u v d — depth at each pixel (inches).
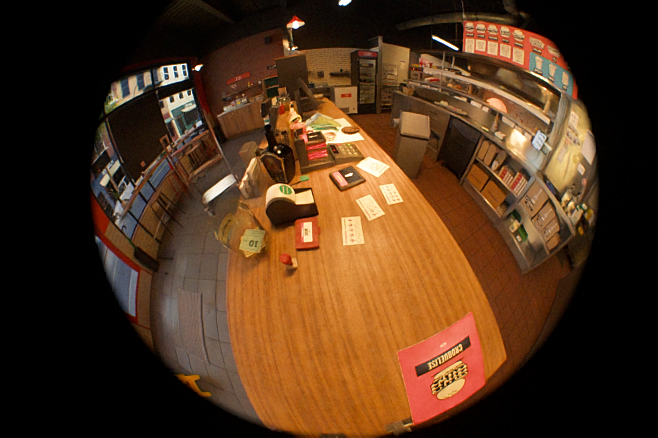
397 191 18.76
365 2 71.35
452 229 50.04
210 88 95.75
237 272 10.95
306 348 6.48
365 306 9.41
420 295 9.47
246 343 5.62
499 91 33.17
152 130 34.62
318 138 20.60
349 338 7.33
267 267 11.84
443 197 63.28
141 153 26.69
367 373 4.60
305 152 19.98
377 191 18.99
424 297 9.25
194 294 26.49
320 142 20.25
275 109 23.20
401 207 16.90
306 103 48.31
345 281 11.17
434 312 7.96
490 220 49.35
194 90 77.74
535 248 22.95
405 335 6.97
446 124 67.00
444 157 78.20
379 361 5.44
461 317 6.70
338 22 91.33
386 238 14.11
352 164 23.52
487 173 51.20
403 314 8.47
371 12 83.95
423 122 55.70
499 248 37.73
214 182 79.17
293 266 11.63
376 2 68.95
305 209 15.23
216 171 89.42
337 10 78.63
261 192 19.55
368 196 18.33
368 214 16.35
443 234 13.65
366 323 8.27
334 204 17.67
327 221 15.93
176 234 45.41
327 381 3.99
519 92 46.34
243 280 10.44
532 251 23.66
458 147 64.80
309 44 105.50
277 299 9.62
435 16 49.22
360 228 15.08
